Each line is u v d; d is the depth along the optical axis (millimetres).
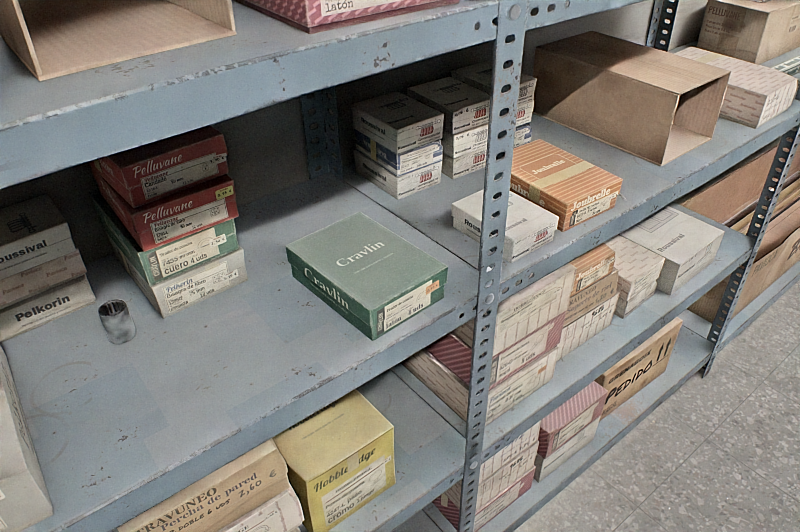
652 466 1491
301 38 476
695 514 1384
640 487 1445
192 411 629
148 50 450
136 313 753
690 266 1304
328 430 869
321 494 835
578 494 1435
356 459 850
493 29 574
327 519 876
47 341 714
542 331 1006
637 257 1255
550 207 880
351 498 891
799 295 2000
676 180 1001
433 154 955
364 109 943
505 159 674
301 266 766
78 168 779
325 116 973
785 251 1810
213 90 430
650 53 1116
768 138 1176
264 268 823
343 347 702
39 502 515
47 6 571
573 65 1098
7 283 688
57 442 598
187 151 673
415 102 962
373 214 926
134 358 691
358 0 491
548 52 1131
